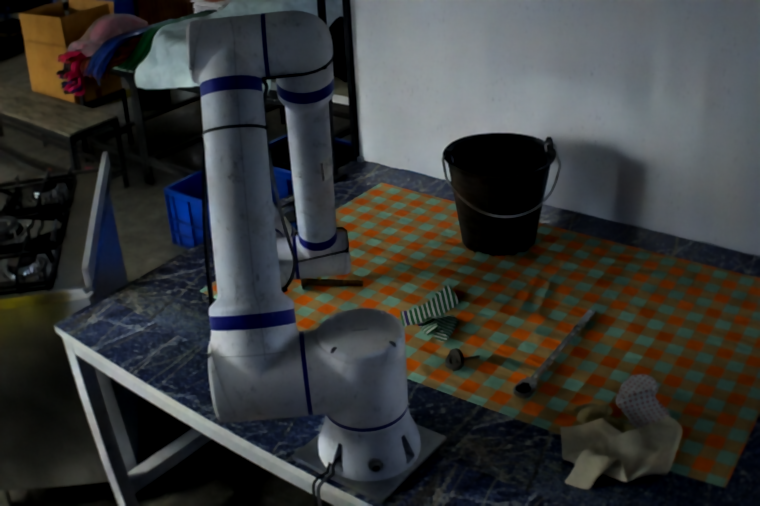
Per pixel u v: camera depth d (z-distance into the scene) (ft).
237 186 4.781
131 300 7.032
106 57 15.526
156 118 19.876
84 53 16.124
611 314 6.486
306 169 5.583
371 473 4.854
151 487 8.385
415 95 8.964
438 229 8.031
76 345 6.504
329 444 4.960
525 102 8.159
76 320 6.734
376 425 4.789
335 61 13.034
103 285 8.138
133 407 8.621
